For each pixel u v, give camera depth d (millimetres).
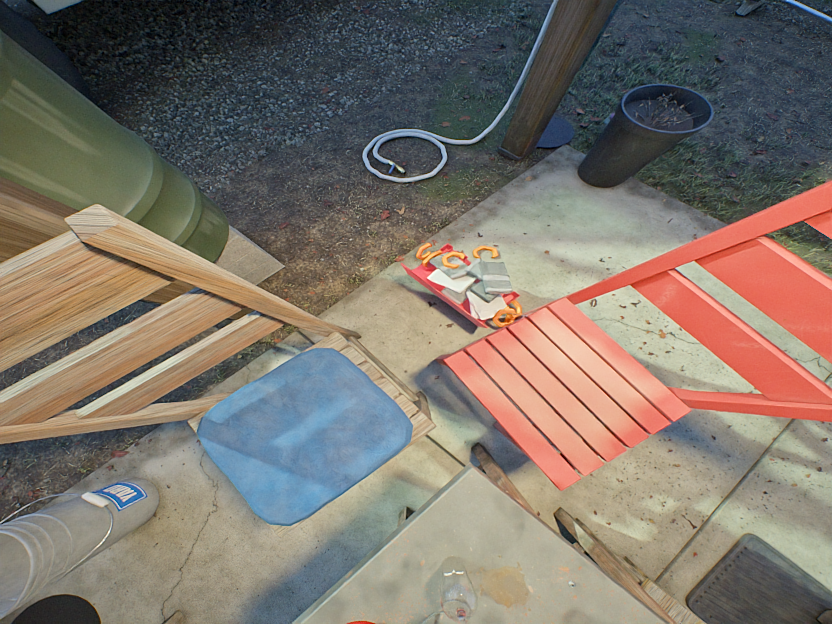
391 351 1052
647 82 1470
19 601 588
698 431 946
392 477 923
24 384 307
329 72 1542
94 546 725
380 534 875
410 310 1100
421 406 675
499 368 601
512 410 574
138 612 828
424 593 376
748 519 867
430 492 907
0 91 383
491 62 1542
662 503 883
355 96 1476
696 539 855
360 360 612
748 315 1066
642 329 1058
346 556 859
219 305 369
